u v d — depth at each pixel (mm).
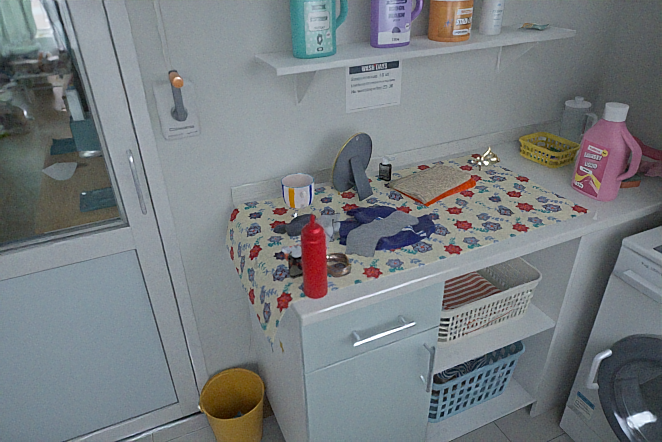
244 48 1318
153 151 1338
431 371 1308
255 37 1316
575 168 1502
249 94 1383
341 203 1476
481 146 1826
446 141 1765
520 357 1803
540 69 1790
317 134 1533
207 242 1551
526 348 1760
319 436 1310
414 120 1663
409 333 1262
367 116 1578
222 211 1521
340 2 1272
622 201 1448
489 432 1802
